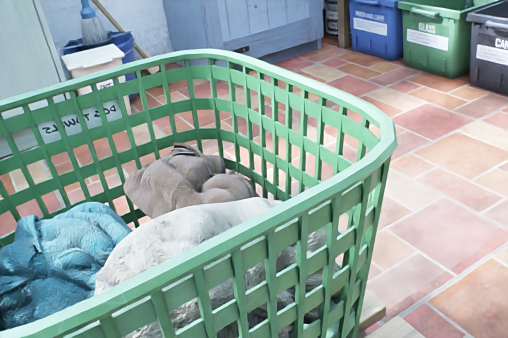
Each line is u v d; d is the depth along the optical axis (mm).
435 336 949
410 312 1007
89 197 648
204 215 416
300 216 334
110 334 278
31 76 1756
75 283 460
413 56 2151
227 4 2157
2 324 483
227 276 319
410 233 1218
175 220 422
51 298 439
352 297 456
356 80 2129
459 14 1850
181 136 692
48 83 1791
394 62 2267
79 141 621
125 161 664
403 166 1489
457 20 1882
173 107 673
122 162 662
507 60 1767
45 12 2234
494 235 1177
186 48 2441
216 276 313
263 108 599
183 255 286
